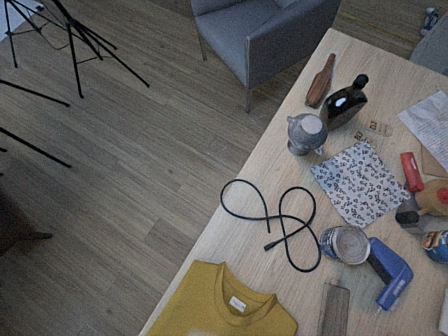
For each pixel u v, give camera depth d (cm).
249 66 130.5
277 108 181.9
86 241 147.3
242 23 145.8
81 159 166.5
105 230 149.7
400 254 62.4
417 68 84.3
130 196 157.4
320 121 59.5
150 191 158.7
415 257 62.2
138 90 187.2
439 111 77.5
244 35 143.5
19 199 156.3
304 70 83.6
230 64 149.8
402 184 69.1
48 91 186.6
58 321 132.2
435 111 77.5
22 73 192.7
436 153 72.2
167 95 185.7
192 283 58.0
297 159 71.7
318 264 60.8
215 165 165.4
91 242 147.1
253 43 116.1
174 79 191.1
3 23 212.7
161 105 182.4
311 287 59.6
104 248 145.9
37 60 197.5
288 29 123.7
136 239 147.9
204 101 183.8
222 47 148.9
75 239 147.6
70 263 142.8
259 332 54.3
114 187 159.5
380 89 81.0
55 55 199.5
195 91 187.1
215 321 54.3
